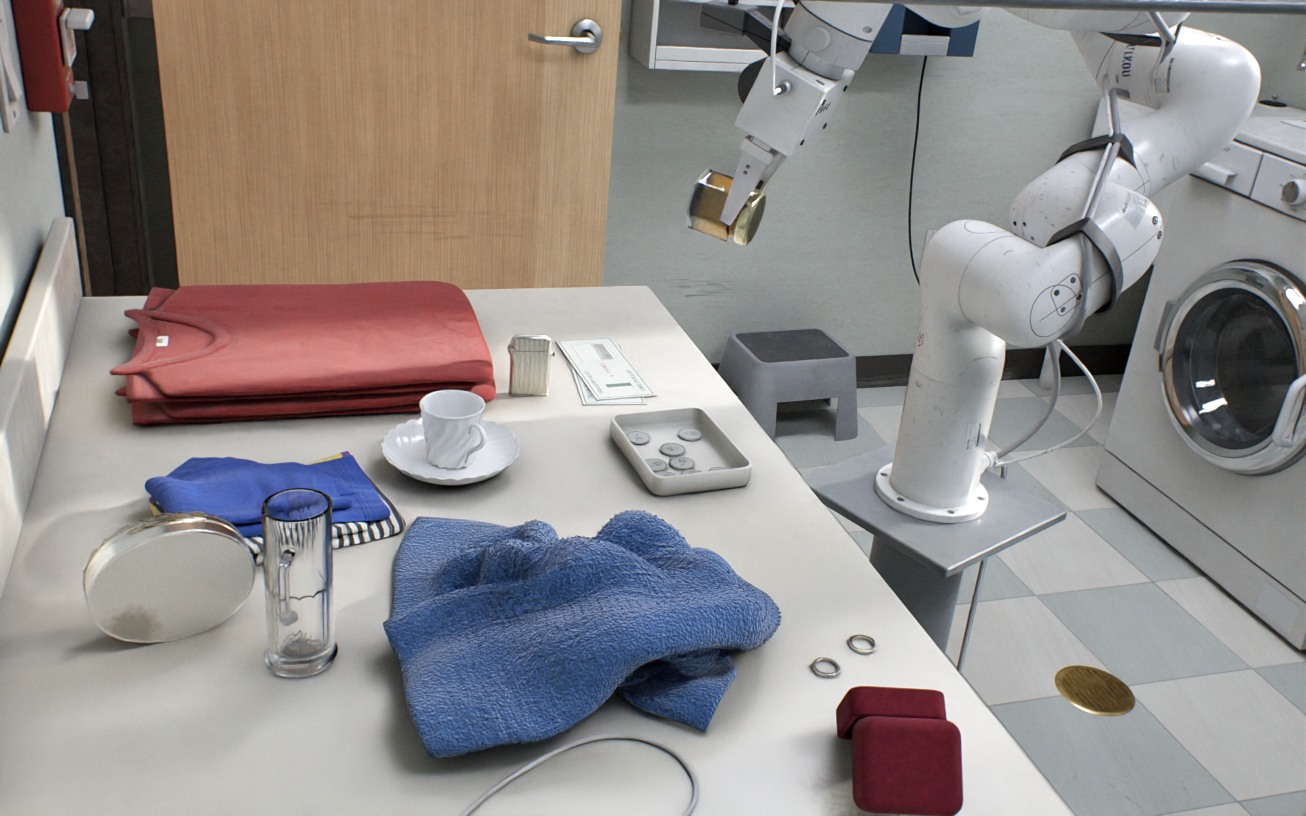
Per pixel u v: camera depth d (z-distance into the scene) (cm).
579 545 87.1
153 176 272.7
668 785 78.0
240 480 101.1
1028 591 269.9
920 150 332.1
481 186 258.5
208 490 99.1
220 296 133.2
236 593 87.1
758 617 84.3
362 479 105.4
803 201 327.2
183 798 73.5
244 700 81.4
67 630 86.3
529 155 258.9
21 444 98.0
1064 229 119.7
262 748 77.7
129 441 110.1
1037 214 125.8
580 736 81.3
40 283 116.9
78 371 121.3
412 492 106.9
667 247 320.0
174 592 84.7
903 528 131.7
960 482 133.6
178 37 229.0
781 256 332.2
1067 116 342.6
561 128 258.6
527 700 79.4
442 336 129.8
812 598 98.4
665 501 109.8
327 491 101.1
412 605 91.4
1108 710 235.5
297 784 75.2
